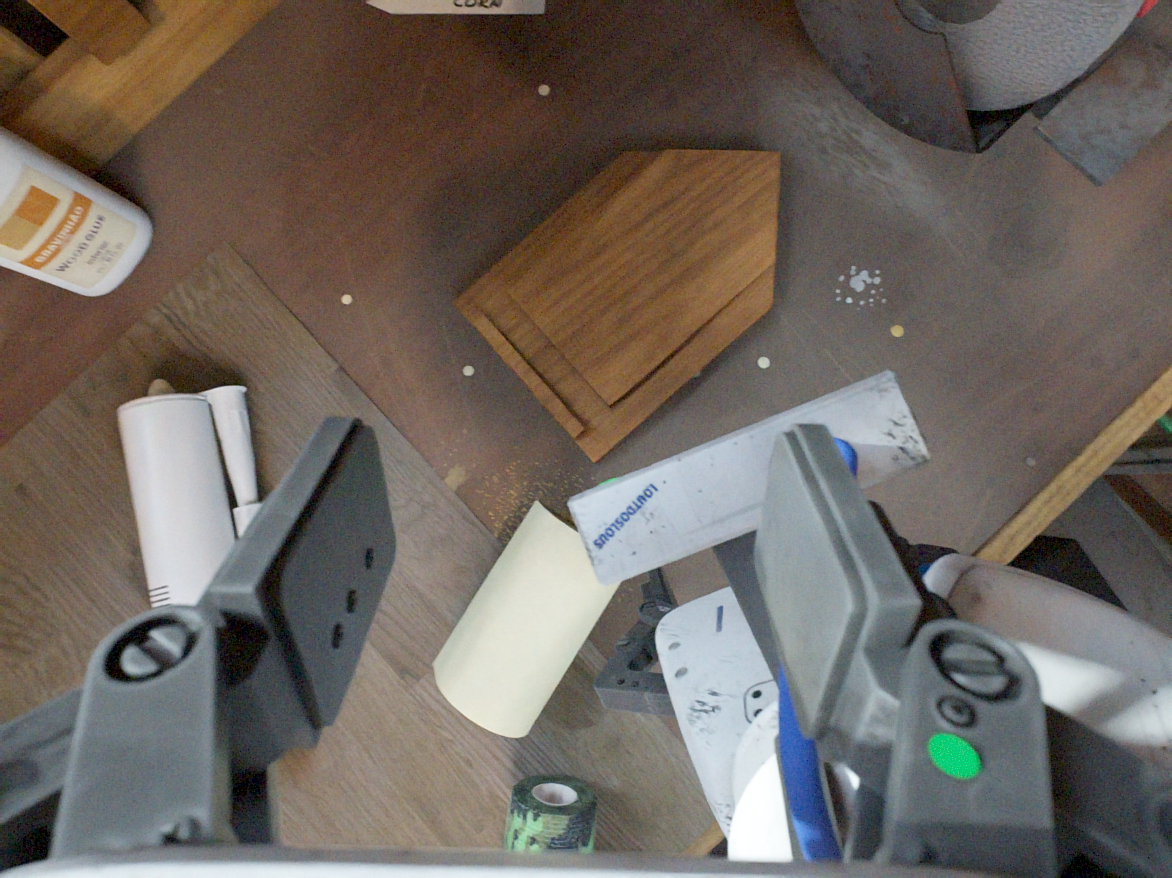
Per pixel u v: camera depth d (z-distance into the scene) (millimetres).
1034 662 141
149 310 452
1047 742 68
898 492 410
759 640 178
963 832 55
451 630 418
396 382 436
